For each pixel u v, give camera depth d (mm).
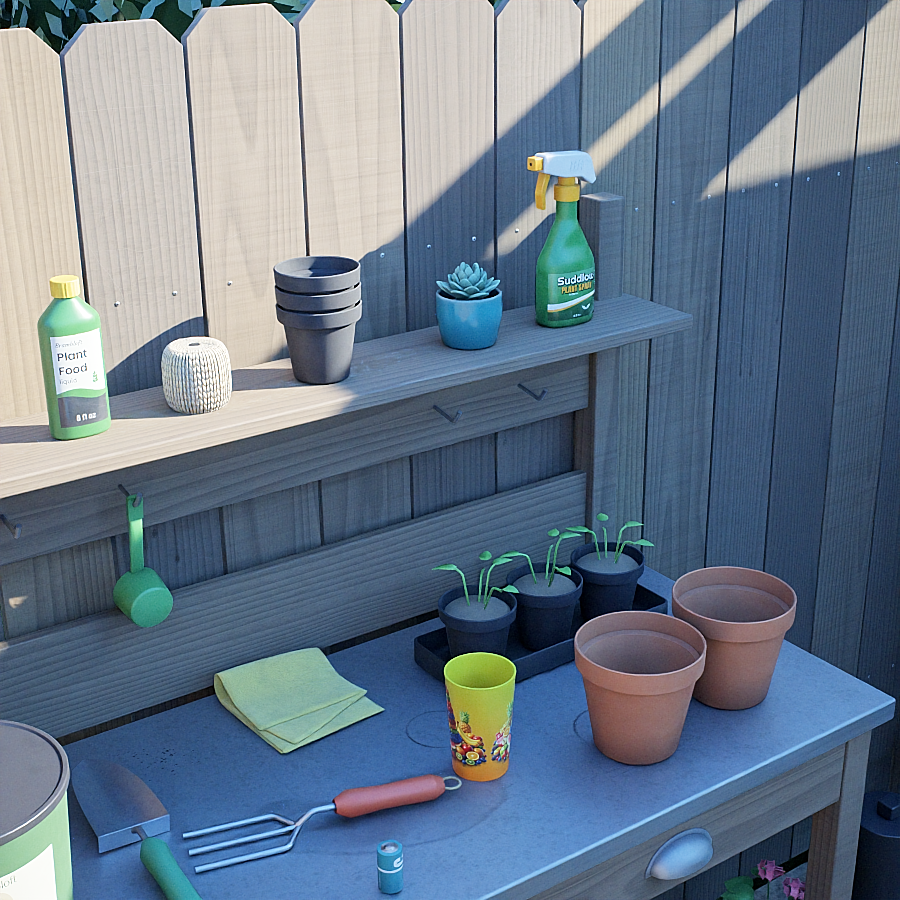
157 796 1610
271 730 1715
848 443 2522
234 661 1837
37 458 1484
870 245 2395
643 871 1621
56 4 3168
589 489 2104
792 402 2399
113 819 1558
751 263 2241
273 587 1837
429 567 1979
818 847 1869
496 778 1634
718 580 1826
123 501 1676
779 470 2433
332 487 1906
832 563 2601
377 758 1676
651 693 1588
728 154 2145
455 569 1818
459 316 1771
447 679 1597
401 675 1848
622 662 1724
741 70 2106
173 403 1596
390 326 1882
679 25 2011
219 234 1700
